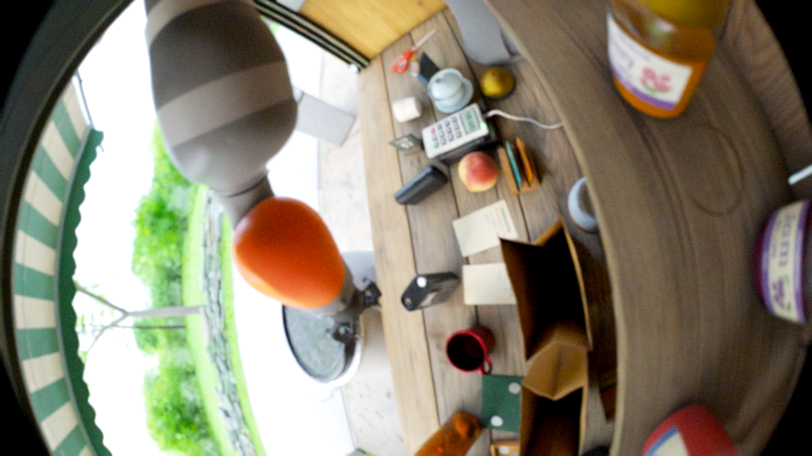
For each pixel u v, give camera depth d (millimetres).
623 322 106
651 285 98
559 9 131
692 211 82
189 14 91
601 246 363
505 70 462
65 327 296
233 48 113
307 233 239
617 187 116
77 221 449
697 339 69
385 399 1700
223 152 148
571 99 134
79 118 364
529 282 373
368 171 754
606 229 120
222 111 130
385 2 584
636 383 92
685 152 83
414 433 559
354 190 2113
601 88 119
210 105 123
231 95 129
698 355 66
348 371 641
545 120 440
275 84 155
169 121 117
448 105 572
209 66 108
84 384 287
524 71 467
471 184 475
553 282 413
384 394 1711
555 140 427
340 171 2274
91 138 501
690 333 74
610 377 283
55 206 305
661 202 97
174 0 79
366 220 1982
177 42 90
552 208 427
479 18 394
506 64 495
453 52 593
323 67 2882
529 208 457
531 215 453
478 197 527
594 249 371
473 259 522
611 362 318
